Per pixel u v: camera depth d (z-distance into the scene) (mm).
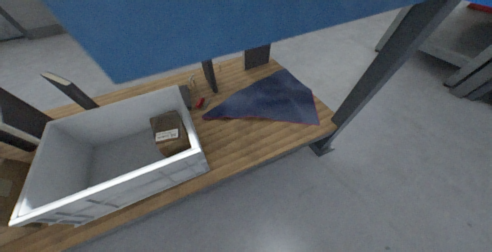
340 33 1533
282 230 608
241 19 152
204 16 138
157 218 651
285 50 1391
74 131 534
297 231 604
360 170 732
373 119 902
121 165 565
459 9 1304
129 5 113
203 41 153
